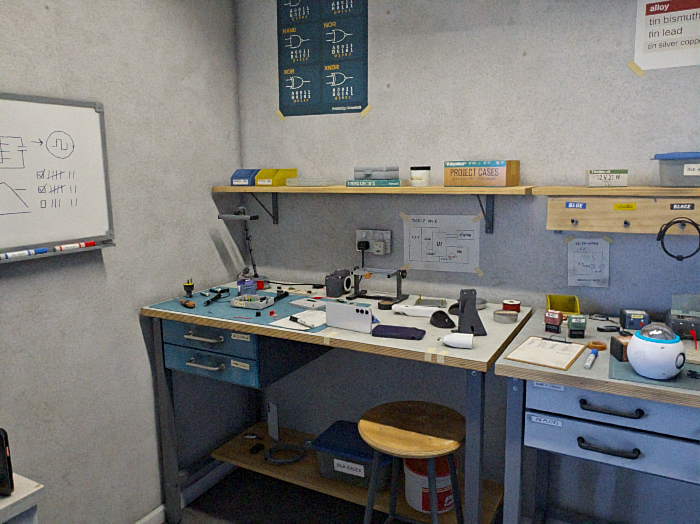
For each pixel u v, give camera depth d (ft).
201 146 7.242
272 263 7.972
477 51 6.128
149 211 6.557
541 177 6.000
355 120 6.984
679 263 5.489
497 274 6.396
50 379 5.588
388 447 4.822
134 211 6.366
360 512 7.166
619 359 4.419
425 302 6.389
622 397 4.128
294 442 7.654
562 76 5.749
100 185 5.907
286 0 7.205
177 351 6.390
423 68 6.455
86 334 5.918
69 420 5.806
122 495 6.478
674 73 5.271
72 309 5.754
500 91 6.073
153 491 6.897
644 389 3.947
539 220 6.078
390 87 6.689
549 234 6.049
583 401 4.246
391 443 4.875
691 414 3.922
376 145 6.895
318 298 6.711
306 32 7.133
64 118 5.498
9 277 5.161
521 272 6.259
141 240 6.481
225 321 5.829
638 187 5.129
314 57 7.131
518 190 5.438
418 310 5.854
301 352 6.585
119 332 6.292
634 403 4.094
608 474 6.128
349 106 6.993
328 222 7.407
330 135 7.192
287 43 7.296
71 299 5.736
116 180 6.125
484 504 6.185
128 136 6.227
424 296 6.799
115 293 6.210
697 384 3.948
